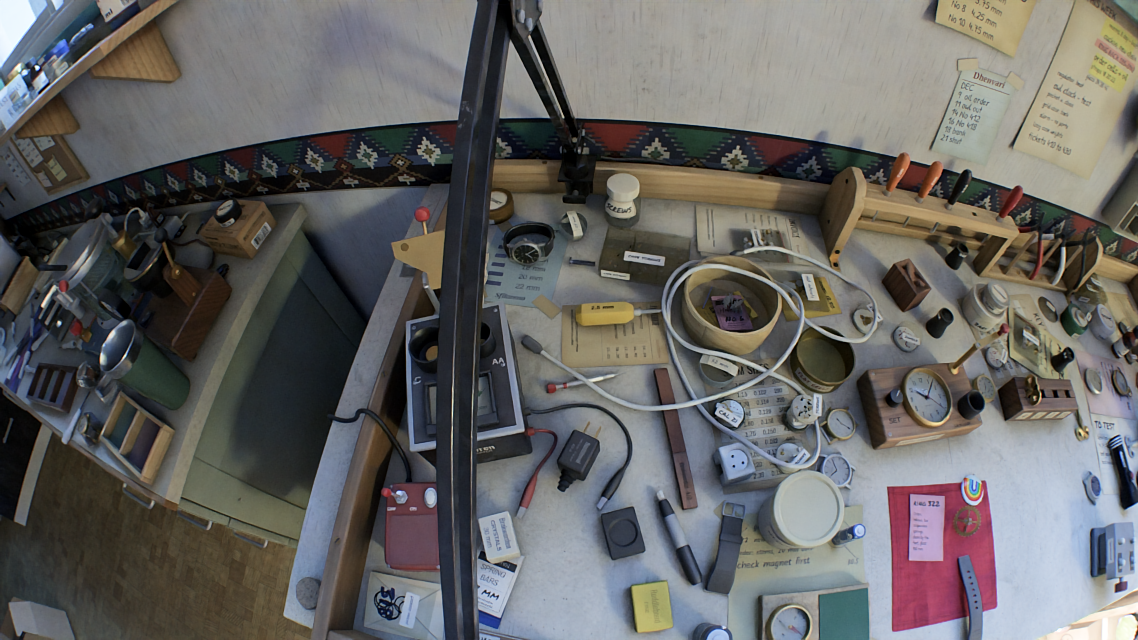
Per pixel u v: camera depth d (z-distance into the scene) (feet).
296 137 2.096
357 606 1.234
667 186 2.094
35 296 2.384
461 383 0.818
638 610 1.190
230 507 2.005
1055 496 1.217
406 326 1.515
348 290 3.339
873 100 1.593
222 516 1.960
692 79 1.705
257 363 2.300
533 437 1.560
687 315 1.676
